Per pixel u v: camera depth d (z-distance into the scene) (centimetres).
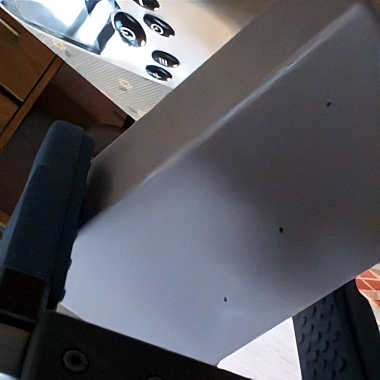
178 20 21.2
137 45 23.5
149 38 22.9
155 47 23.3
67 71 181.5
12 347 11.3
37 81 154.4
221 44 21.1
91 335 11.3
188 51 22.4
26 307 11.9
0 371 10.9
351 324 16.6
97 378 10.8
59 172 15.2
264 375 604.9
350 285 17.7
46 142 16.3
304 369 17.0
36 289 12.3
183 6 20.4
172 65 23.4
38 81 153.5
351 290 17.5
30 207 14.0
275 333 448.5
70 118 194.8
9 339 11.4
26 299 12.0
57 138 16.2
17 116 149.7
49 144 16.1
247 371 631.7
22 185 200.0
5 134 148.1
